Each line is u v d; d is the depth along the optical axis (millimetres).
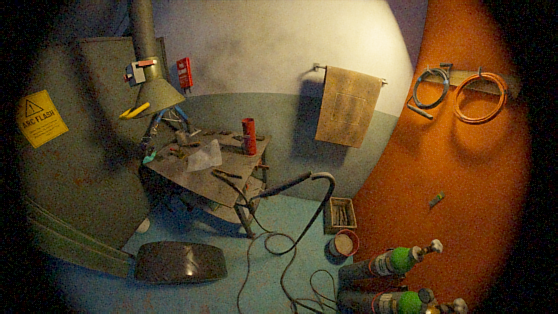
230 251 933
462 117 159
